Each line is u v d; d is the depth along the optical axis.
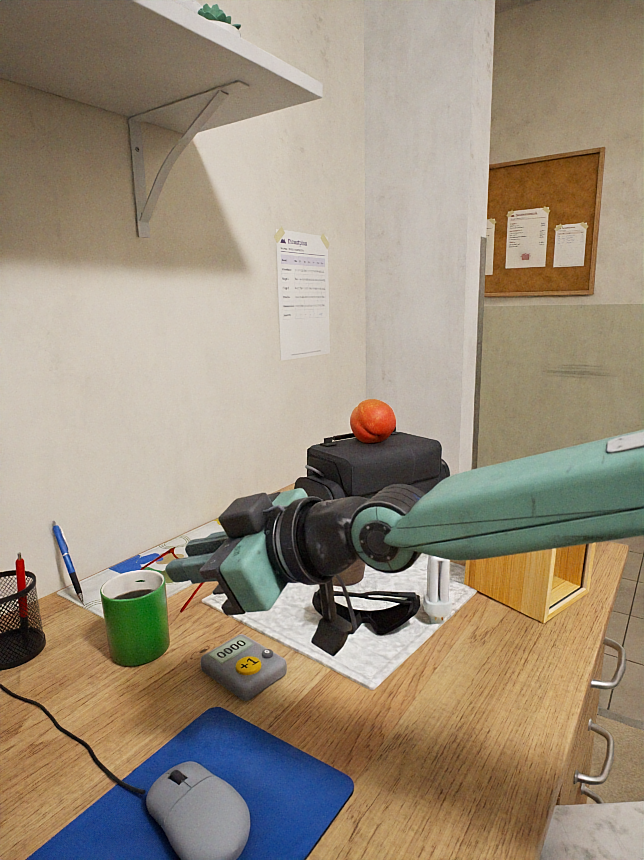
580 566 0.824
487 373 3.185
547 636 0.726
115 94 0.792
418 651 0.701
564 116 2.705
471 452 1.598
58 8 0.560
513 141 2.859
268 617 0.779
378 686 0.639
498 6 2.712
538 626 0.748
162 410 1.017
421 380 1.534
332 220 1.403
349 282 1.503
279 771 0.520
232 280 1.130
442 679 0.648
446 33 1.314
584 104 2.647
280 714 0.598
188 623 0.775
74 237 0.839
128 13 0.574
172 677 0.662
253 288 1.186
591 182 2.684
